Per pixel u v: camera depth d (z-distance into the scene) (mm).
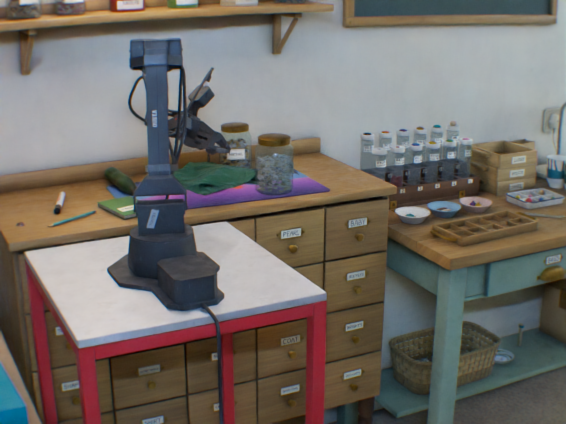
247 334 2195
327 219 2207
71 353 1988
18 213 2044
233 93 2463
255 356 2225
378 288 2344
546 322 3181
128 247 1833
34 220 1993
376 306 2358
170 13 2145
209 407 2205
